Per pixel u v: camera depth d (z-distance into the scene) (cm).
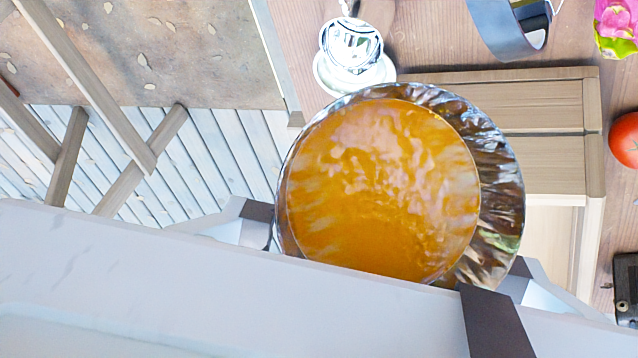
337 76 73.1
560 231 85.1
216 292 12.1
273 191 245.1
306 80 76.3
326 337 11.5
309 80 76.2
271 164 230.2
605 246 91.4
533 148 59.0
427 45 67.8
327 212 19.9
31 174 276.6
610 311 106.7
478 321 11.9
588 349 12.9
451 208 20.3
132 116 224.4
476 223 20.3
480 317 12.2
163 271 12.4
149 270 12.3
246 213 17.7
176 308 11.4
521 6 47.6
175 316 11.2
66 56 165.1
